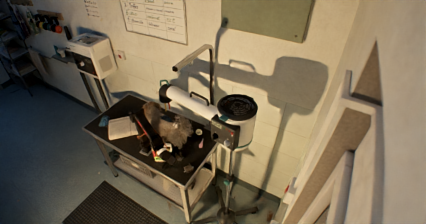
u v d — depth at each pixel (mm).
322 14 1067
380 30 332
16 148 2797
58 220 2078
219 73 1641
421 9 165
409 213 100
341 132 514
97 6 1910
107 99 2869
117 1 1750
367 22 509
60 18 2323
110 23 1955
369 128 469
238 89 1635
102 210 2173
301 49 1229
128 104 2210
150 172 2145
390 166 147
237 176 2320
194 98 1376
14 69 3555
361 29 593
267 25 1217
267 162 1941
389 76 220
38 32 2744
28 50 3185
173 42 1699
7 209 2124
